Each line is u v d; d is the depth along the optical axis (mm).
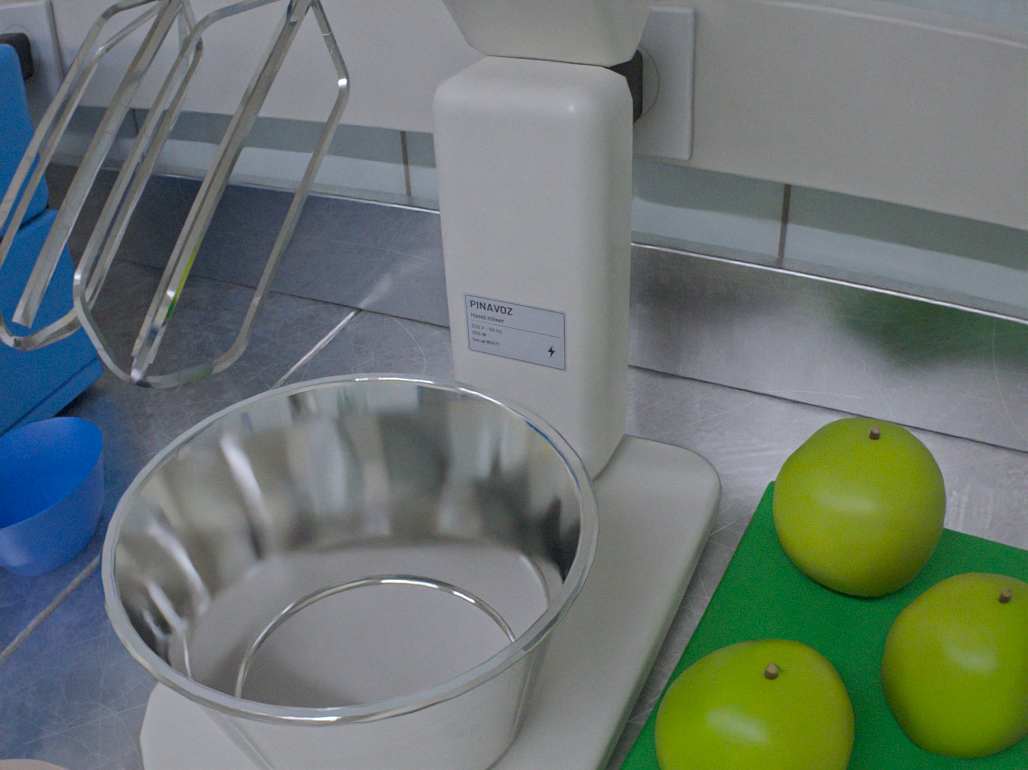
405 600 427
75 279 190
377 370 635
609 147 387
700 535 461
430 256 645
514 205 406
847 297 534
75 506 474
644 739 384
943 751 336
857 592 412
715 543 493
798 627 428
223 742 366
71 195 216
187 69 220
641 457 506
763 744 303
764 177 498
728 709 311
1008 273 504
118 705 415
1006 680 314
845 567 400
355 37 553
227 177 188
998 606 328
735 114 486
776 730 304
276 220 685
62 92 205
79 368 604
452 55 534
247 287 736
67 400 599
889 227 523
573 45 387
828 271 540
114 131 222
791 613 435
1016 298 509
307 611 423
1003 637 319
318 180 678
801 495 410
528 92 381
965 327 511
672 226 583
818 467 408
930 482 399
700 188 561
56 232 214
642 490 485
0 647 441
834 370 564
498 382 464
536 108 379
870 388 560
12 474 513
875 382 556
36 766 350
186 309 713
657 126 498
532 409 465
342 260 680
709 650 421
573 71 393
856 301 533
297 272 705
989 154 436
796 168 487
